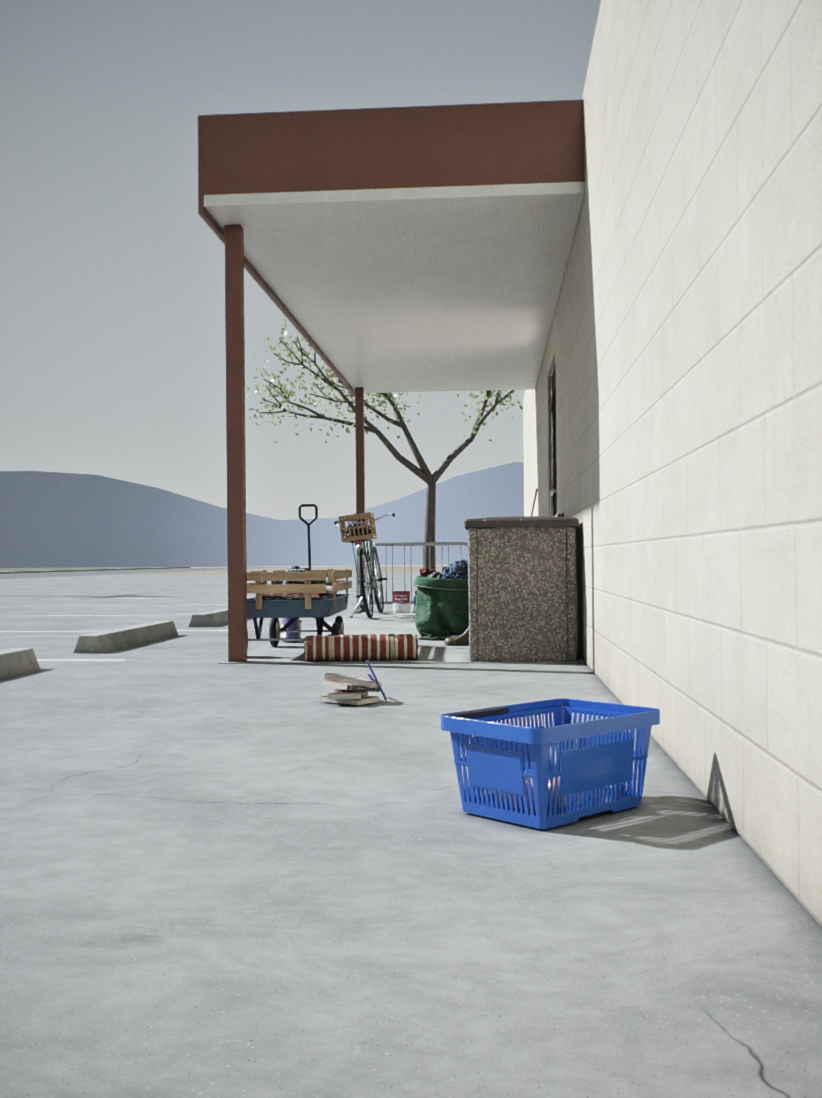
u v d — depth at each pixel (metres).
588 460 5.775
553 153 5.850
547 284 7.777
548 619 6.183
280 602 6.451
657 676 3.422
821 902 1.723
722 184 2.401
